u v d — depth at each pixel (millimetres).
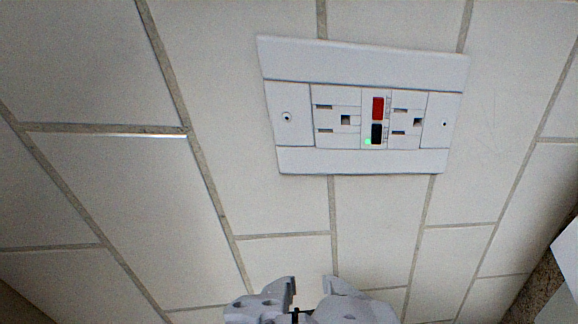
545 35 190
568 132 246
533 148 250
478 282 373
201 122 180
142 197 203
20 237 203
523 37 187
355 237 273
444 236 300
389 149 215
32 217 196
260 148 198
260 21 154
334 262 292
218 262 257
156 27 147
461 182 257
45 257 218
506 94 211
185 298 278
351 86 180
